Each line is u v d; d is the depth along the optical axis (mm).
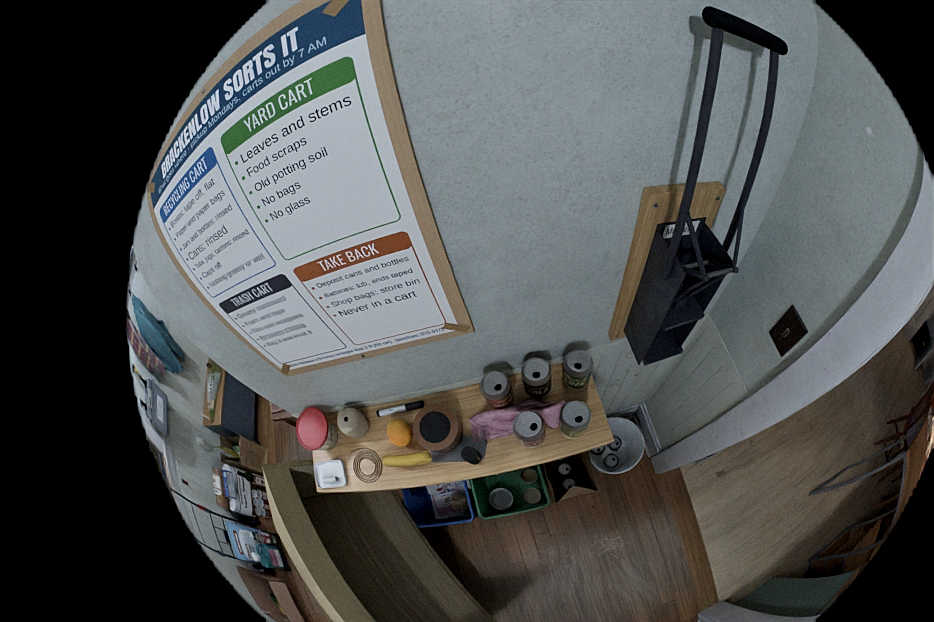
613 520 1385
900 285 227
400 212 358
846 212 334
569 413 658
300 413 738
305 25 123
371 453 716
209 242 249
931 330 1251
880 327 286
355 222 345
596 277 591
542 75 273
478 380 813
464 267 482
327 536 804
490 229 436
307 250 347
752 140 387
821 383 451
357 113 238
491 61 247
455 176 352
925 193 101
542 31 228
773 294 595
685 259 573
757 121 355
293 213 296
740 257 672
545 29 226
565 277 568
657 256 505
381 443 732
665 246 471
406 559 953
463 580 1205
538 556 1294
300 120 212
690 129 362
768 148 404
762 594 852
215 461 1108
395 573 861
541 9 205
